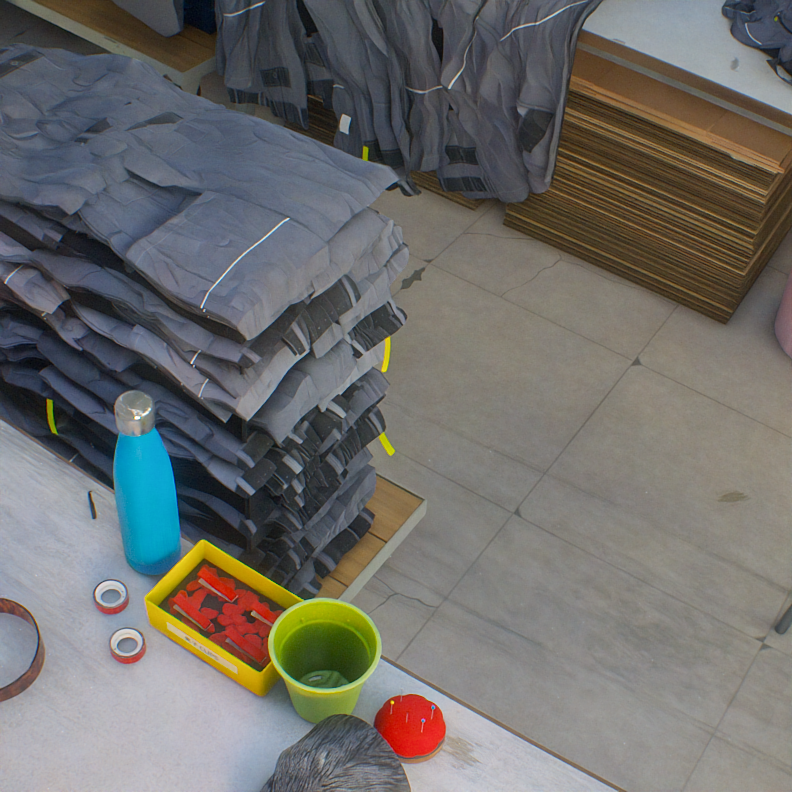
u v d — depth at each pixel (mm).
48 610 1361
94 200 1655
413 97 2788
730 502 2609
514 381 2768
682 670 2294
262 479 1773
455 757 1323
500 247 3097
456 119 2777
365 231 1733
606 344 2902
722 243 2880
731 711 2244
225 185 1696
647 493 2595
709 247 2905
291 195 1696
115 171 1696
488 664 2239
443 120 2789
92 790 1215
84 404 1842
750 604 2428
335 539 2151
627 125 2801
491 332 2870
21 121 1792
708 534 2540
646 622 2360
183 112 1859
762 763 2172
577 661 2274
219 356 1609
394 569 2357
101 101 1833
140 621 1376
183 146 1774
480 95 2675
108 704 1292
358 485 2140
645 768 2133
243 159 1748
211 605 1386
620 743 2162
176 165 1740
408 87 2778
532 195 3054
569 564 2432
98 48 3518
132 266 1612
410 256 3019
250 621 1380
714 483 2644
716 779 2136
